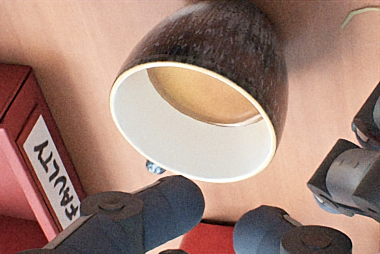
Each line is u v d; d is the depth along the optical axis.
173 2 0.362
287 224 0.235
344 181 0.231
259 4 0.349
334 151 0.249
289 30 0.354
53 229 0.448
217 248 0.455
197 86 0.353
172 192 0.231
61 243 0.202
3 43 0.416
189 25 0.320
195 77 0.349
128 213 0.217
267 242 0.232
